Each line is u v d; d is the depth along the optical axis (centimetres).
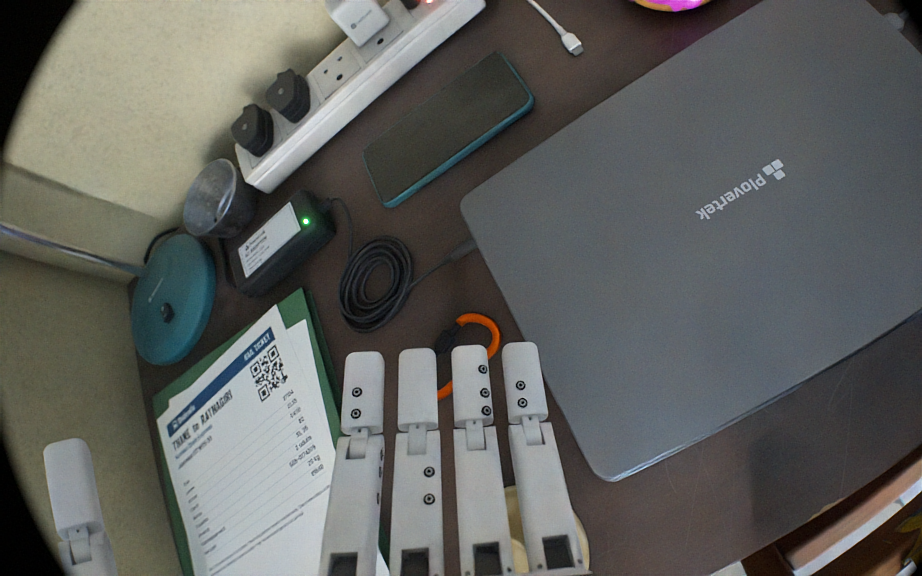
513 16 38.7
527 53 37.1
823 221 23.9
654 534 25.6
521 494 13.5
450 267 35.4
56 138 39.1
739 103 27.2
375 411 15.3
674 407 25.0
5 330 40.1
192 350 45.9
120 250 55.0
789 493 23.3
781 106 26.1
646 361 26.1
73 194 45.2
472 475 13.7
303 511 34.2
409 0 37.9
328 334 38.7
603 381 26.9
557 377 28.0
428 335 34.8
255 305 43.3
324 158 44.0
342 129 44.0
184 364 46.0
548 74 35.8
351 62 40.5
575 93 34.4
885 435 21.9
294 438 36.1
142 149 46.0
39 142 38.1
